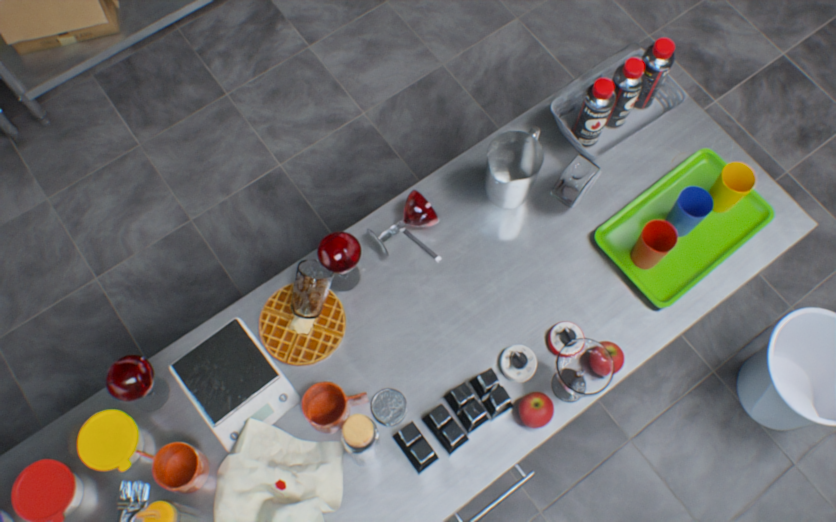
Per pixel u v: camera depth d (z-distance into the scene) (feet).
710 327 8.095
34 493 4.664
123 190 8.602
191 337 5.287
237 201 8.570
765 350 7.163
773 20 9.588
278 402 5.069
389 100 9.084
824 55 9.402
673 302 5.349
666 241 5.357
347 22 9.494
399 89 9.142
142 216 8.487
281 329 5.274
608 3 9.654
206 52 9.303
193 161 8.749
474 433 5.069
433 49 9.361
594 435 7.663
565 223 5.642
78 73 8.534
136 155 8.768
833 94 9.194
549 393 5.174
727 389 7.852
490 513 7.376
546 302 5.413
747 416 7.752
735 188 5.627
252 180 8.669
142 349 7.930
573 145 5.873
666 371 7.914
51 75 8.380
